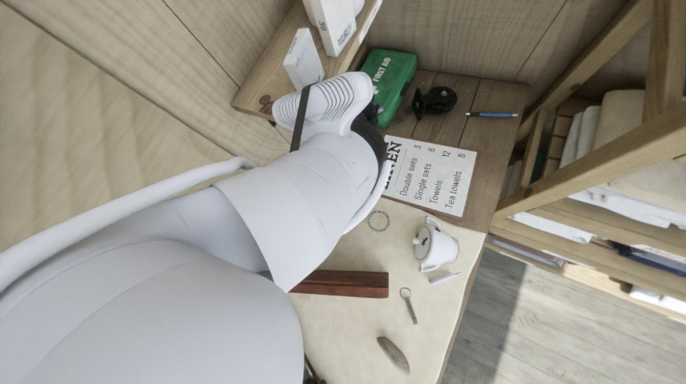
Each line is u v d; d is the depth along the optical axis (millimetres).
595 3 420
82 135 226
